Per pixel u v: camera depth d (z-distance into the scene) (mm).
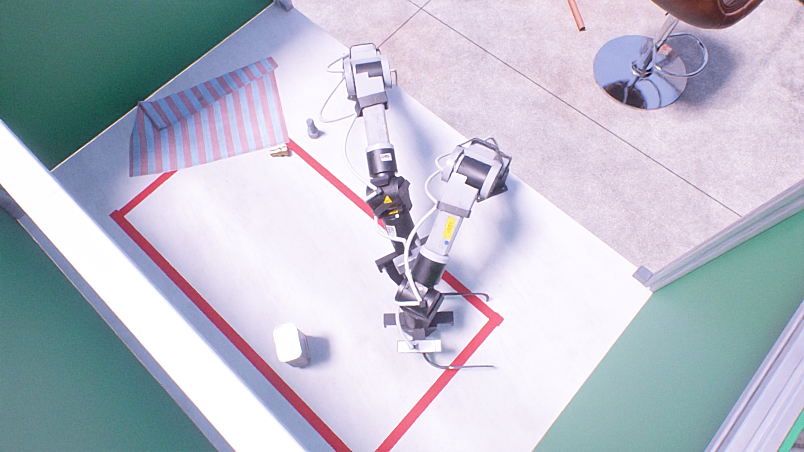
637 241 2183
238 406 397
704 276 928
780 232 756
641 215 2228
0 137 491
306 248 1251
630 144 2361
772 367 427
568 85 2488
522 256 1237
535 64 2537
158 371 1146
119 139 1374
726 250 919
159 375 1143
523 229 1263
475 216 1278
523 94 2471
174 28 1341
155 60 1361
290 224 1276
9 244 1090
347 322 1182
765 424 409
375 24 2645
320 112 1197
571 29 2616
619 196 2263
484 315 1184
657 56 2515
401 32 2623
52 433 643
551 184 2289
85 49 1196
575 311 1185
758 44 2564
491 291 1205
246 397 400
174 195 1309
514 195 1298
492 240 1253
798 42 2565
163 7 1278
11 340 754
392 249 1248
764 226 817
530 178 2302
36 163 480
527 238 1254
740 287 729
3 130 494
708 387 581
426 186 1044
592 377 1095
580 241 1249
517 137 2382
